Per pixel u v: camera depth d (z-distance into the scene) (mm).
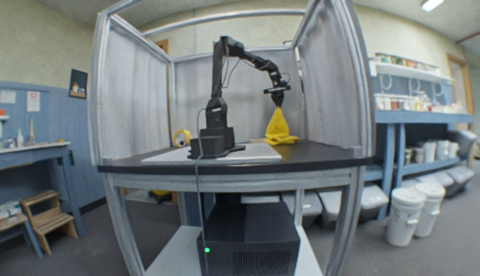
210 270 634
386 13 1231
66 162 1188
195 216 1463
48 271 656
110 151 602
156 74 991
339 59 501
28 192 1020
